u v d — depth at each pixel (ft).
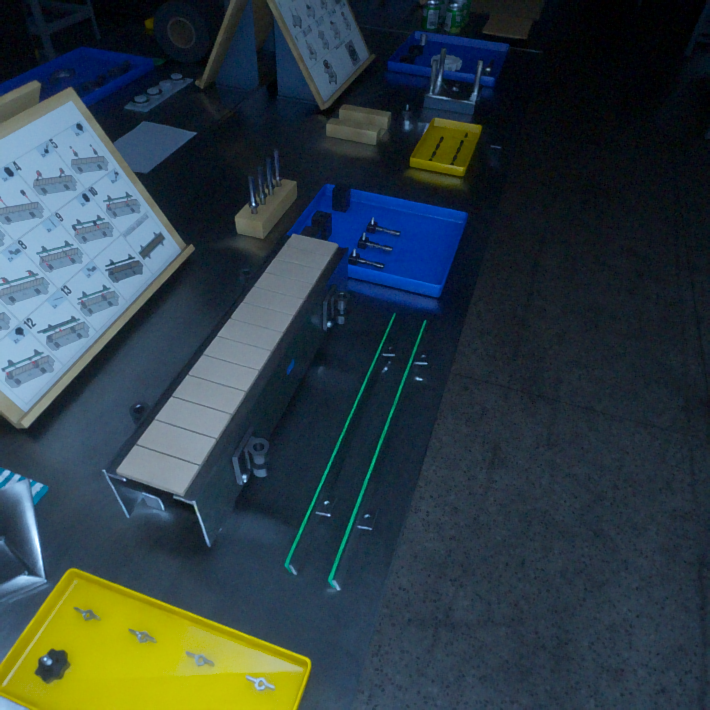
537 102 12.799
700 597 4.978
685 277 8.316
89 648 1.966
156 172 4.079
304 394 2.830
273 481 2.473
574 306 7.743
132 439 2.123
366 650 2.008
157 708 1.848
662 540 5.347
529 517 5.462
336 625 2.061
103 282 3.027
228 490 2.218
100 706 1.846
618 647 4.658
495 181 4.451
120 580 2.145
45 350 2.712
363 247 3.696
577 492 5.679
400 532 2.328
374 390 2.867
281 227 3.875
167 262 3.415
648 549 5.277
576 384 6.720
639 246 8.844
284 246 2.993
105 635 1.997
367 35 6.905
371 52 6.473
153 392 2.801
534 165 10.629
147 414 2.192
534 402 6.495
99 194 3.077
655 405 6.536
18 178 2.711
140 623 2.030
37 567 2.128
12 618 2.034
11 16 10.112
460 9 6.857
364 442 2.638
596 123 12.107
